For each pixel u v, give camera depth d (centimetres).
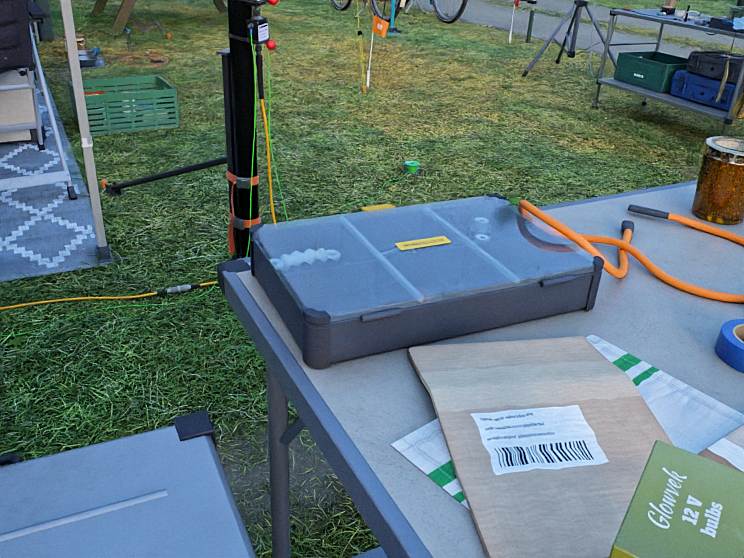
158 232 237.6
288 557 81.4
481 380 47.8
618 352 54.1
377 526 39.4
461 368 49.8
